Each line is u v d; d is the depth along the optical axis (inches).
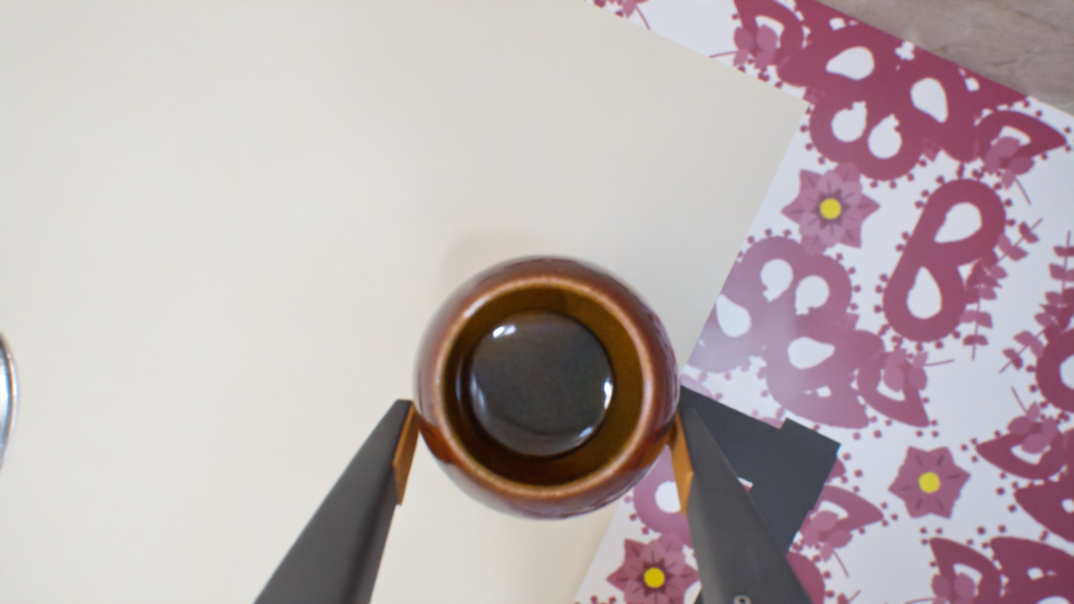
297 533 13.22
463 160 12.96
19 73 13.22
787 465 12.91
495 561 13.10
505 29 12.88
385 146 13.01
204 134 13.12
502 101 12.91
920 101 12.70
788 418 12.90
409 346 13.07
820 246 12.82
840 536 12.92
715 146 12.80
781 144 12.75
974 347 12.76
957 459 12.82
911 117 12.71
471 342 7.65
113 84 13.16
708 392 12.95
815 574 12.95
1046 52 11.19
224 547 13.28
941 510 12.85
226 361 13.20
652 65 12.80
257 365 13.18
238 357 13.19
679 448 6.59
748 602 4.91
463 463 6.03
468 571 13.13
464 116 12.94
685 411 6.94
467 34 12.91
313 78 13.02
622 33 12.81
